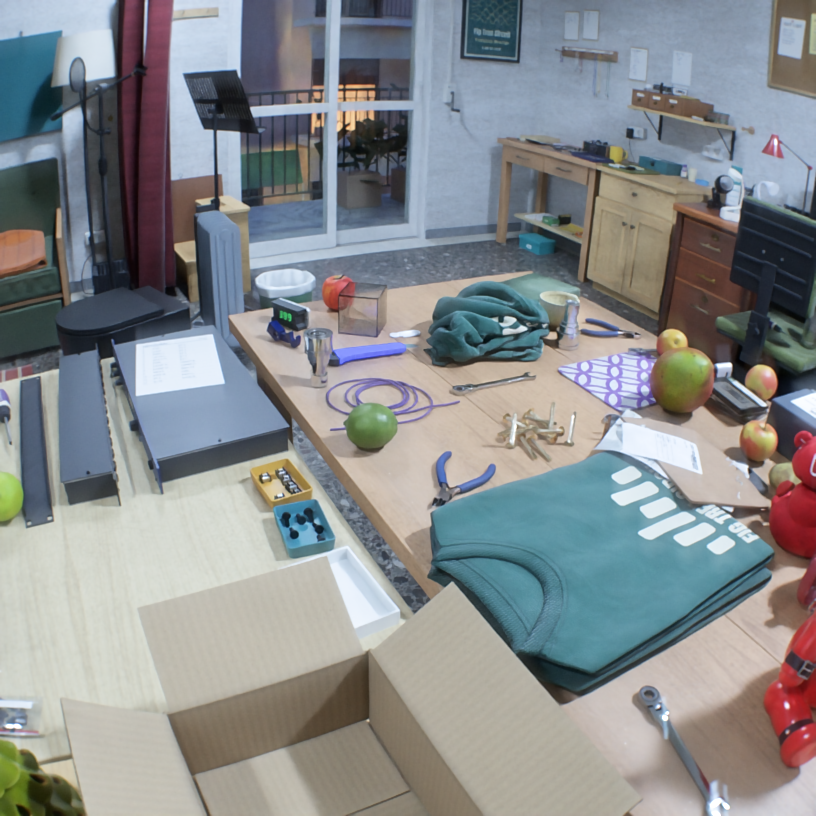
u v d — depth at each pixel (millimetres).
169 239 3505
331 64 3913
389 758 541
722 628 658
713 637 647
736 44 3033
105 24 3094
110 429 1007
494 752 428
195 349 1206
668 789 490
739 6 2912
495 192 4902
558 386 1134
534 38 4431
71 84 2099
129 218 3284
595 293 3958
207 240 2745
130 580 748
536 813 385
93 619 687
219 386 1088
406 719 489
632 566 697
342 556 799
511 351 1207
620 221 3652
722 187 2716
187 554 797
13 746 380
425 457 934
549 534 741
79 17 2992
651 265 3524
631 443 906
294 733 540
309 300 3041
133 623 690
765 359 2392
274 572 543
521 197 5031
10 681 588
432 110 4360
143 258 3313
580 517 770
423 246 4629
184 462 924
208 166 3838
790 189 3046
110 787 357
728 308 2772
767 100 2991
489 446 964
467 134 4570
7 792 359
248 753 525
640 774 507
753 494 848
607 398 1095
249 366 2931
